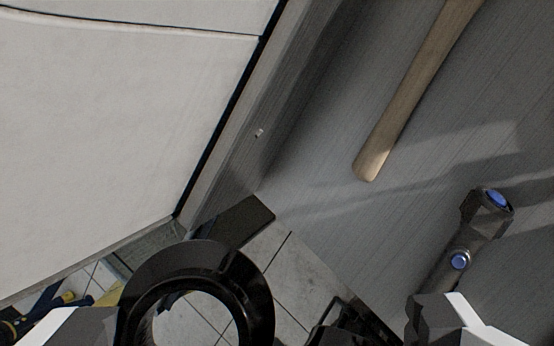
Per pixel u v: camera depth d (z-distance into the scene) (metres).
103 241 0.249
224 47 0.228
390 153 0.351
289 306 1.554
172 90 0.212
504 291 0.351
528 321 0.351
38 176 0.168
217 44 0.221
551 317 0.344
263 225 1.297
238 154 0.295
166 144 0.241
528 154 0.318
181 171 0.281
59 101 0.153
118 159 0.209
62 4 0.130
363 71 0.341
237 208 0.916
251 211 1.044
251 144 0.305
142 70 0.182
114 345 0.091
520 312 0.351
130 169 0.225
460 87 0.321
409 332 0.108
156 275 0.100
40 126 0.153
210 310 1.682
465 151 0.332
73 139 0.171
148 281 0.100
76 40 0.142
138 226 0.278
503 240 0.340
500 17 0.301
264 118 0.293
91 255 0.249
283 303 1.559
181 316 1.742
